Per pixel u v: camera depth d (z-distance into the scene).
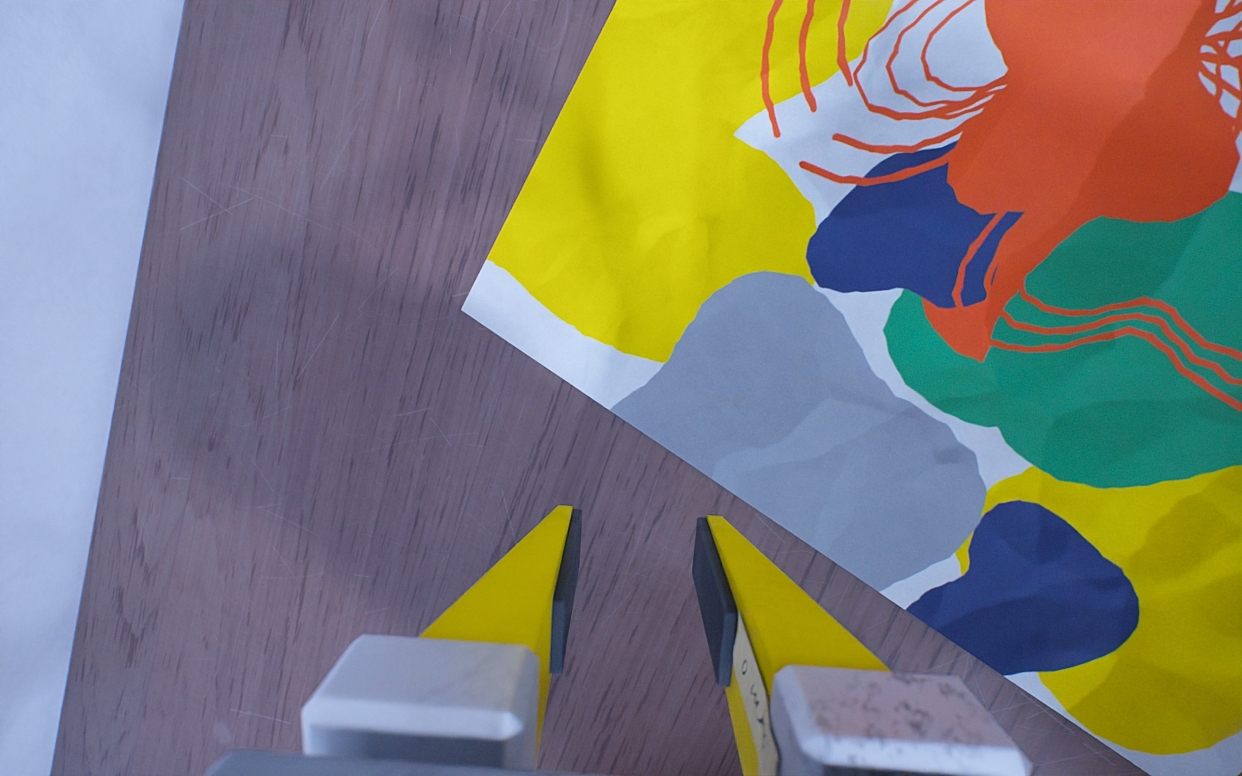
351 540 0.177
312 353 0.176
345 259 0.169
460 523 0.164
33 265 0.182
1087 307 0.113
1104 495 0.115
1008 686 0.124
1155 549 0.113
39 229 0.180
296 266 0.175
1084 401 0.115
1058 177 0.113
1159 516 0.113
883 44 0.121
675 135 0.136
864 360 0.127
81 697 0.227
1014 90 0.114
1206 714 0.113
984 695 0.126
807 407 0.131
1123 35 0.108
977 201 0.118
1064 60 0.111
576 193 0.144
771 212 0.130
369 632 0.178
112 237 0.199
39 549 0.215
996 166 0.116
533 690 0.055
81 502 0.223
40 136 0.172
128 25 0.181
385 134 0.161
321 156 0.169
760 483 0.136
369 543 0.175
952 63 0.117
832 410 0.130
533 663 0.057
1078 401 0.115
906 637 0.130
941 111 0.118
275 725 0.194
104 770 0.226
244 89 0.175
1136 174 0.109
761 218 0.131
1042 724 0.123
